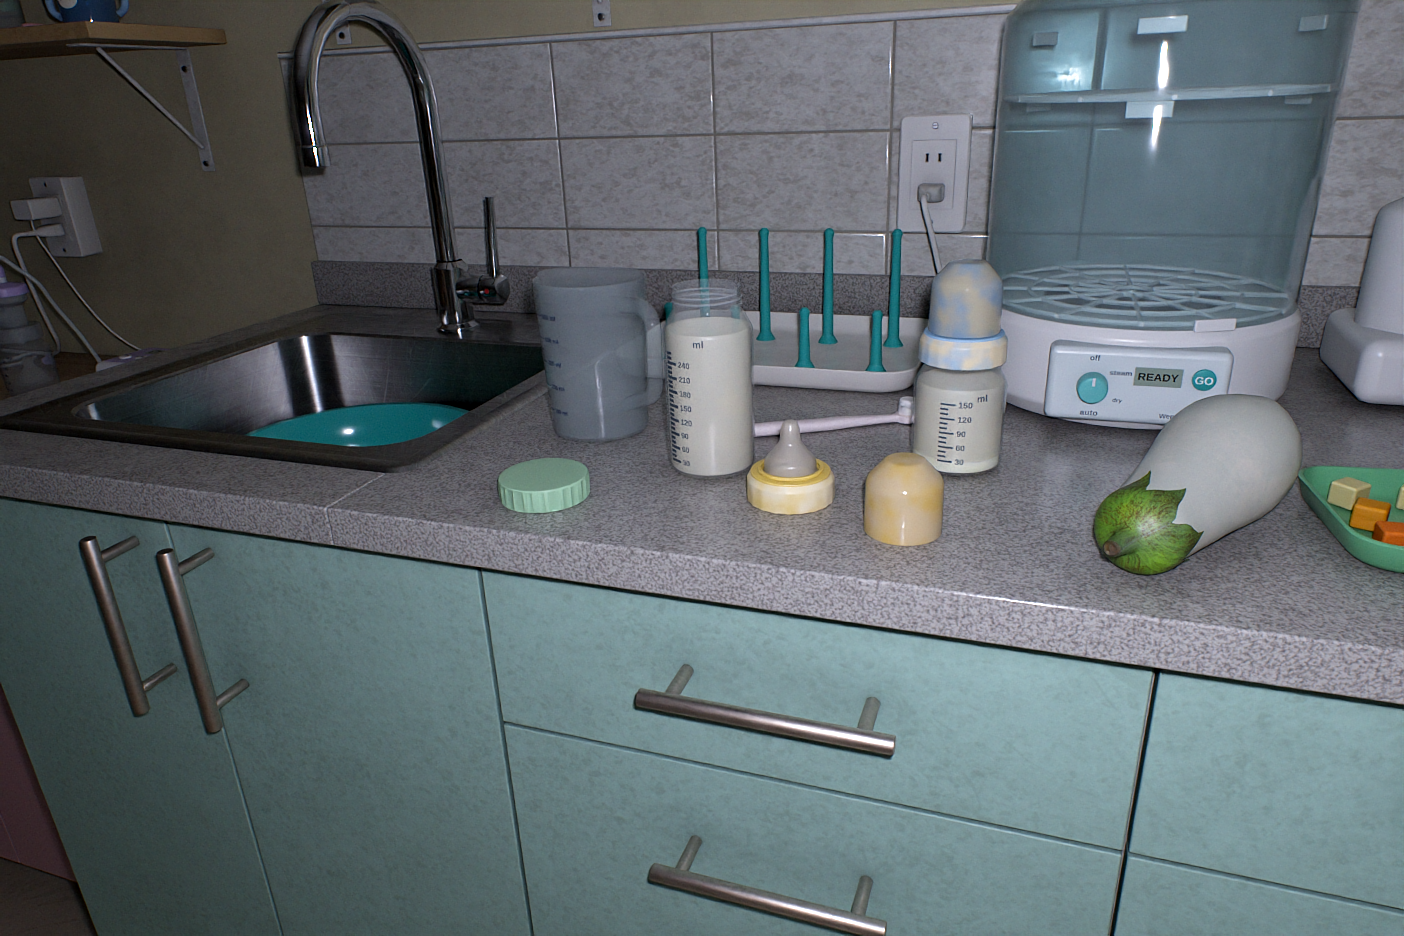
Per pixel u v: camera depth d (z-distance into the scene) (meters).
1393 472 0.585
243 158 1.288
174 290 1.421
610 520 0.605
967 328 0.614
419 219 1.226
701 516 0.606
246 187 1.304
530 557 0.596
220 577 0.768
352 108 1.199
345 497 0.659
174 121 1.251
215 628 0.795
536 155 1.137
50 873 1.508
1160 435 0.554
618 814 0.712
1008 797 0.587
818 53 0.985
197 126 1.290
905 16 0.942
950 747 0.588
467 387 1.095
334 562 0.716
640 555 0.566
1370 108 0.844
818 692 0.607
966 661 0.562
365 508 0.639
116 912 1.041
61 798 0.990
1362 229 0.880
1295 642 0.452
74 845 1.018
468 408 1.103
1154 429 0.712
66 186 1.378
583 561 0.583
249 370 1.079
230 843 0.911
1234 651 0.464
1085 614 0.483
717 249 1.104
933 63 0.952
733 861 0.689
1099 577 0.512
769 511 0.607
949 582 0.513
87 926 1.406
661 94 1.058
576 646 0.664
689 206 1.095
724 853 0.689
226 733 0.850
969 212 0.993
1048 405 0.714
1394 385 0.727
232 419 1.059
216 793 0.887
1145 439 0.705
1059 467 0.660
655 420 0.789
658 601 0.624
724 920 0.715
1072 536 0.559
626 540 0.577
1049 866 0.596
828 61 0.985
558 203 1.150
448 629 0.701
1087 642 0.489
